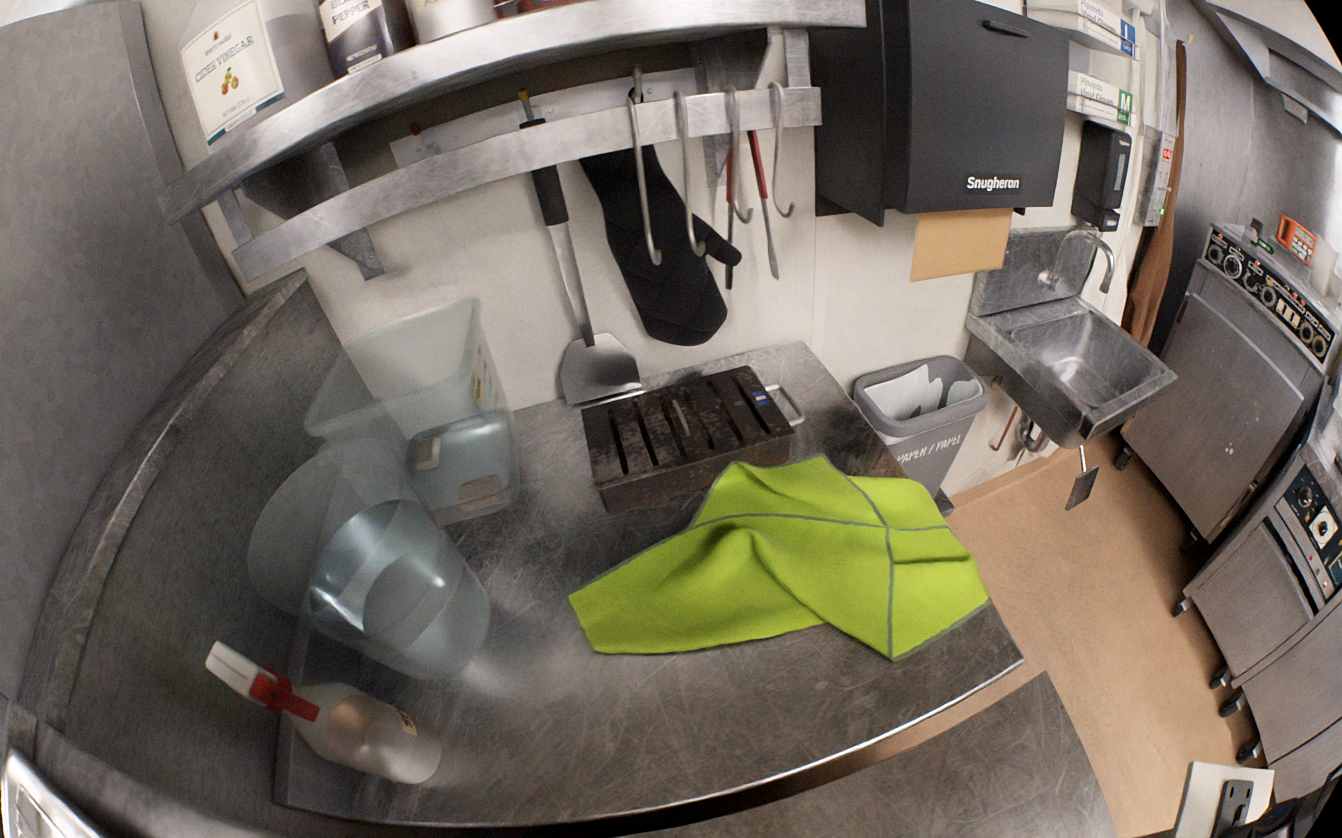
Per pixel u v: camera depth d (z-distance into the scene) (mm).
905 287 788
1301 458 328
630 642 444
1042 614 1071
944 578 421
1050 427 713
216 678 254
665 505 581
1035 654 990
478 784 349
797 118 380
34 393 159
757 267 713
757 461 582
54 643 104
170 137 330
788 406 677
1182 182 668
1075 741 256
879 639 392
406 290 619
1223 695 517
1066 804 213
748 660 419
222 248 484
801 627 428
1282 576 359
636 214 545
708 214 641
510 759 369
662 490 574
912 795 283
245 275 355
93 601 150
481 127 496
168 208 257
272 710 224
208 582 289
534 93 486
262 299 480
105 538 180
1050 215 719
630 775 349
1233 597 554
